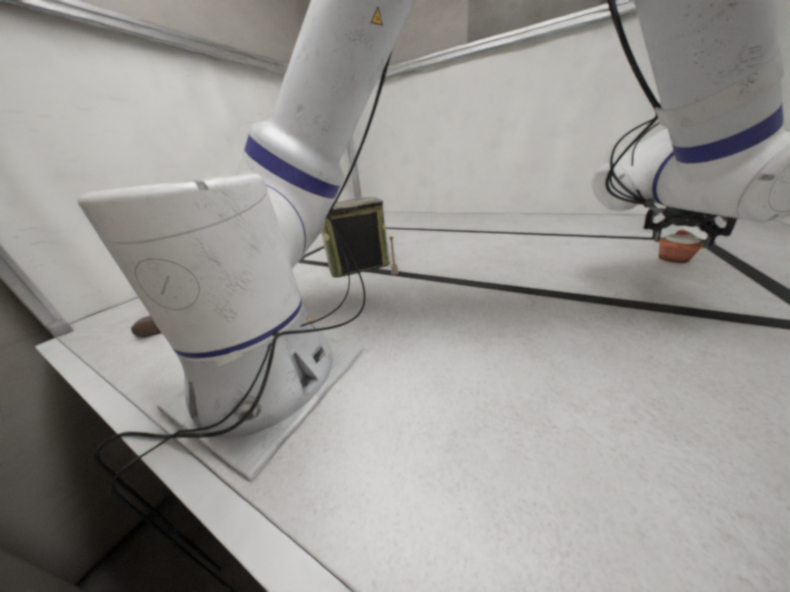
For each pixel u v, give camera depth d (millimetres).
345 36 320
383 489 251
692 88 283
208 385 289
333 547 217
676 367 348
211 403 293
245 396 284
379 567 204
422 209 1408
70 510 683
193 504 257
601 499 229
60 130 572
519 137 1062
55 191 579
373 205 673
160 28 667
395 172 1386
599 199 510
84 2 595
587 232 870
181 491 269
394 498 244
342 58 330
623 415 296
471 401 330
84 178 613
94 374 449
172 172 759
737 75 262
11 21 504
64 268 607
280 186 376
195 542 781
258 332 286
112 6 634
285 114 358
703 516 213
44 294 583
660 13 261
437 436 293
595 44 856
